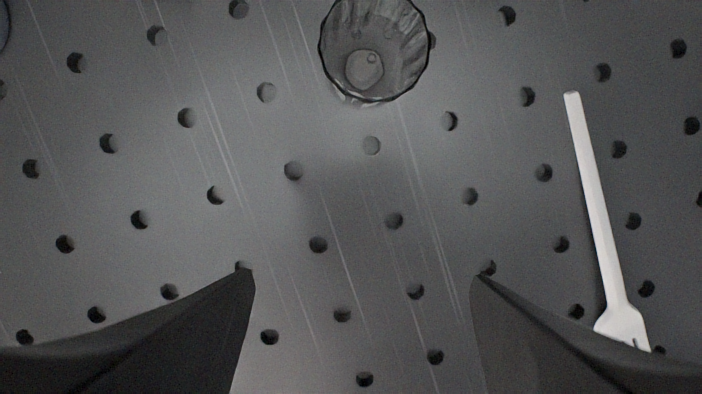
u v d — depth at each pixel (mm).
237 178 285
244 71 274
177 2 266
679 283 312
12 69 268
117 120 276
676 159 297
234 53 272
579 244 304
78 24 265
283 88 277
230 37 271
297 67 275
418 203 294
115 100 274
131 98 274
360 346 309
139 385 78
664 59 285
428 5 273
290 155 284
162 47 270
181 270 294
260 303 300
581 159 288
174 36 269
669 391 57
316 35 273
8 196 280
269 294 299
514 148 290
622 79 286
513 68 282
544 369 92
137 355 77
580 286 309
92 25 266
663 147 295
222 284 122
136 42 268
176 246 291
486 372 131
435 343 311
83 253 289
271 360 307
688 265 310
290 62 275
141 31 268
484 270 316
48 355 57
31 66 268
